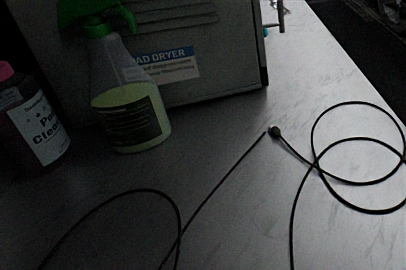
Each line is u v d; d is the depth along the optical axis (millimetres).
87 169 419
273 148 438
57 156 414
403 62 2042
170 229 340
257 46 511
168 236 333
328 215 346
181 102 513
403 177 386
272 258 309
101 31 363
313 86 566
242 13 473
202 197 374
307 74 602
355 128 466
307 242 321
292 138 453
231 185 387
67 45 416
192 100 518
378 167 401
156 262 310
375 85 1830
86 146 457
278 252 314
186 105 533
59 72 429
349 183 379
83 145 459
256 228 337
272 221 343
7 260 318
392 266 298
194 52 478
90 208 367
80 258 317
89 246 327
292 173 399
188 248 321
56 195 385
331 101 525
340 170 400
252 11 494
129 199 375
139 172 411
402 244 315
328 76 593
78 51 424
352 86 561
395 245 315
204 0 443
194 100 519
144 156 435
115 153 442
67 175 411
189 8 444
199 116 506
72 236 338
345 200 358
